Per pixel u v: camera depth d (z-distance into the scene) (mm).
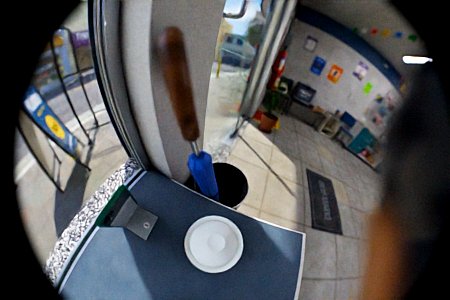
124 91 137
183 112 100
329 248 712
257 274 183
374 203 1301
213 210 266
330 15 928
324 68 1826
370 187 1625
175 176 311
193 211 251
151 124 178
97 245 117
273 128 1905
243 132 1568
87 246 102
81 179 534
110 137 924
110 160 763
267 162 1274
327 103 2322
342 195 1221
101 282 73
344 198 1191
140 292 100
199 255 143
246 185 450
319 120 2692
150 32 72
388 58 833
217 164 482
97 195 203
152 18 60
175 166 291
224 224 191
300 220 873
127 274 113
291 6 639
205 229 172
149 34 73
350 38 1092
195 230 172
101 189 218
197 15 102
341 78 1787
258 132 1672
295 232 267
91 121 978
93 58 100
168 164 256
